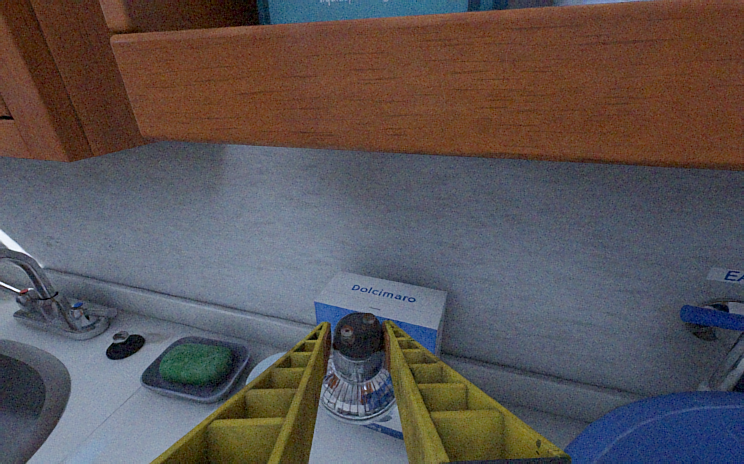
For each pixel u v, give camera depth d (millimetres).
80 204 484
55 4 204
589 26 101
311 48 127
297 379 109
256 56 135
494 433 79
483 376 388
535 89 112
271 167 357
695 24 94
